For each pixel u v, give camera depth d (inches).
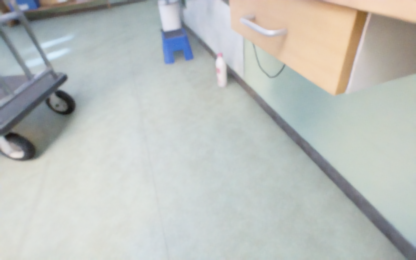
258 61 52.03
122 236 38.23
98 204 43.52
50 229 40.55
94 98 75.06
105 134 59.80
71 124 64.89
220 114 61.49
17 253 37.83
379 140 30.91
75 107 67.74
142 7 178.67
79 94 78.24
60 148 57.29
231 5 23.63
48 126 65.28
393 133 28.75
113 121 63.95
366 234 34.68
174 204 41.88
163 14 114.34
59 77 61.74
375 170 32.89
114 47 112.14
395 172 29.99
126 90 77.07
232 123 58.07
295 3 14.65
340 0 11.12
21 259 37.01
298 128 48.48
